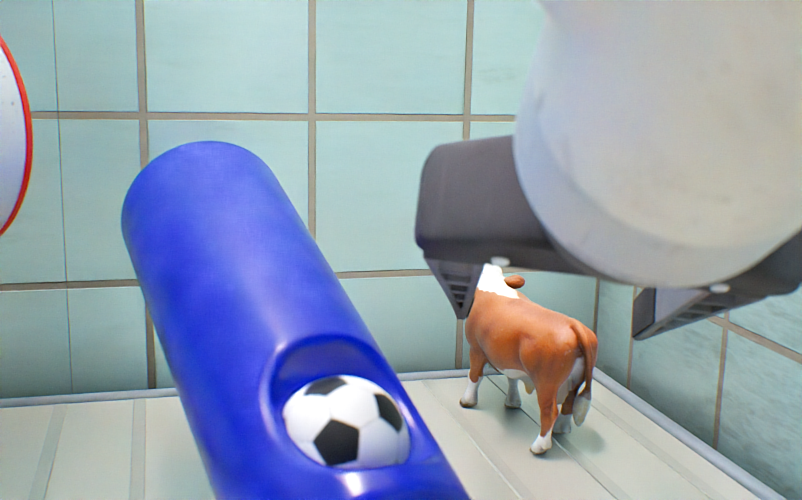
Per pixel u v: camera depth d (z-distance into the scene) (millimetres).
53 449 482
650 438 516
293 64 570
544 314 494
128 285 571
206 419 321
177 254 371
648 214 201
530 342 485
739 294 327
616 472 472
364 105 586
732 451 504
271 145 576
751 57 139
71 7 533
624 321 617
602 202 209
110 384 580
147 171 415
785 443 461
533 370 483
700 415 533
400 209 605
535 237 287
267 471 289
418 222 307
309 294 345
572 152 205
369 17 576
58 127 544
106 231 561
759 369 479
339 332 332
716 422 518
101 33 540
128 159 557
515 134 252
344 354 333
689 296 345
